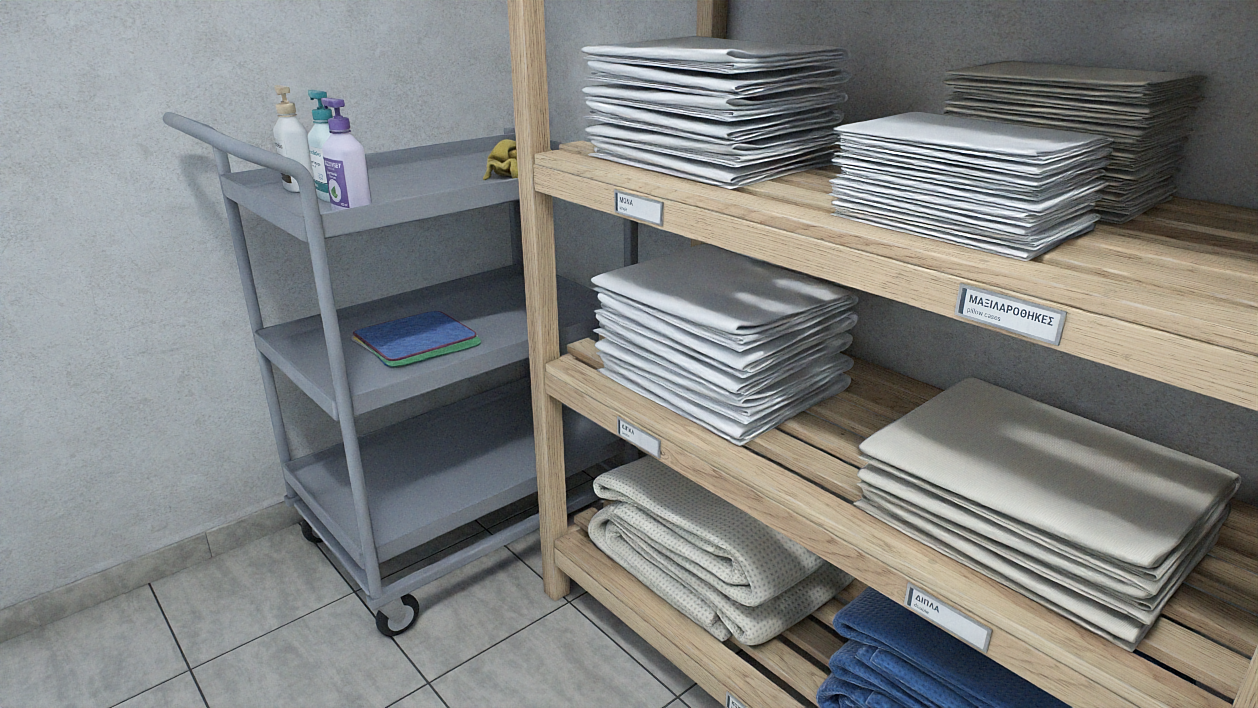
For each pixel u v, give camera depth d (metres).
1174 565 0.840
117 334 1.587
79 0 1.388
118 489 1.678
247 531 1.887
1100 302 0.718
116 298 1.566
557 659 1.566
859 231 0.902
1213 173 1.010
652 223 1.145
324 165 1.343
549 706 1.465
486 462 1.839
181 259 1.621
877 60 1.312
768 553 1.318
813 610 1.431
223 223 1.651
